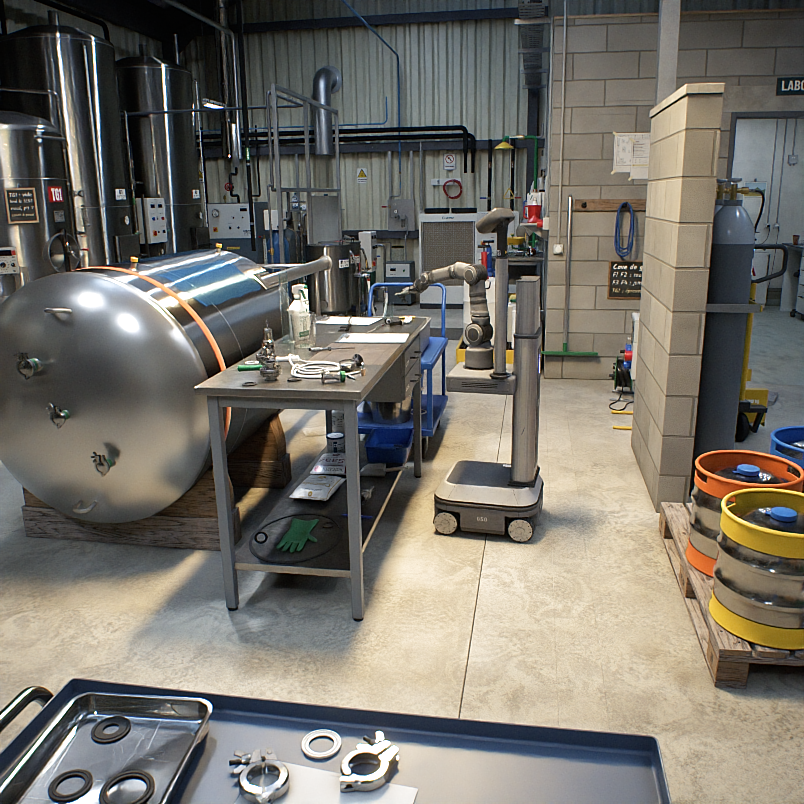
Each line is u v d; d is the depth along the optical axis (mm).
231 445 3478
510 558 3258
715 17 5486
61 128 6734
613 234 6027
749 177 10020
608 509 3745
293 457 4579
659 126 3885
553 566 3180
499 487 3401
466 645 2629
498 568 3173
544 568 3165
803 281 9007
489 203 10536
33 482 3167
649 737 960
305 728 1027
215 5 10262
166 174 8863
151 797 899
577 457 4495
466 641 2653
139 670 2509
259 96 10964
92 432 2985
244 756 949
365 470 3669
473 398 5842
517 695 2357
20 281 6145
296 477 4249
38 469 3115
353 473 2630
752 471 2743
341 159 11027
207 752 982
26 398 3001
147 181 8806
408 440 4148
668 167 3598
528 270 8253
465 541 3427
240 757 959
